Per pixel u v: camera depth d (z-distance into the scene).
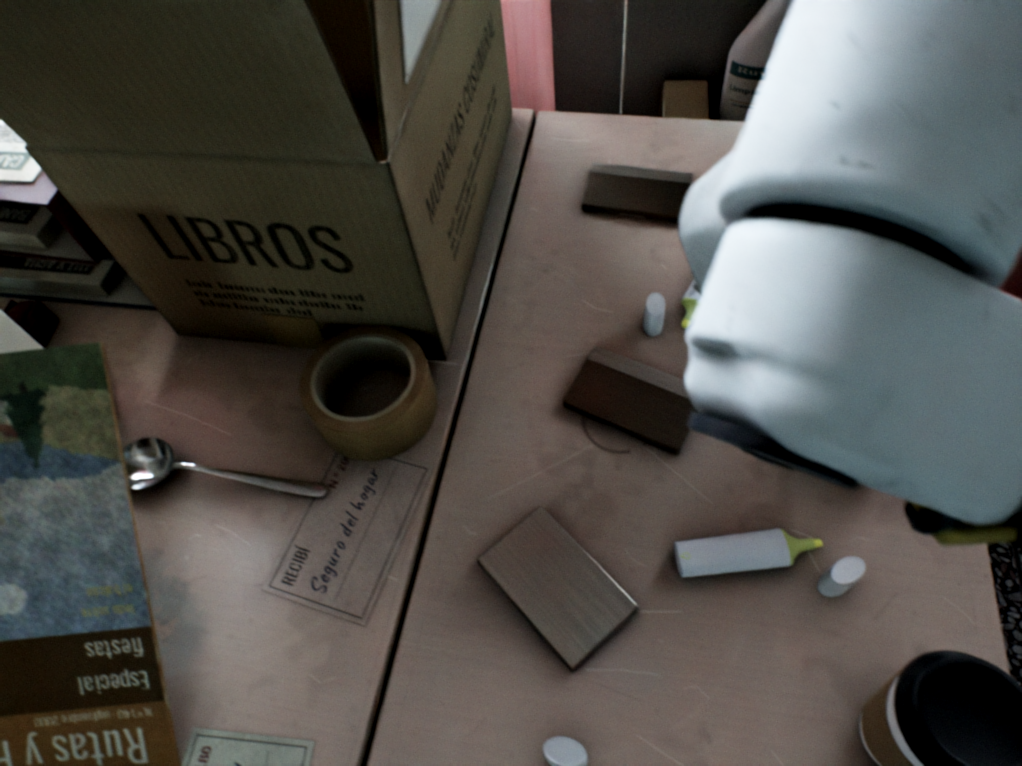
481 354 0.615
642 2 0.934
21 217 0.622
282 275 0.544
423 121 0.486
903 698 0.356
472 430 0.574
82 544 0.435
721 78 1.006
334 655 0.484
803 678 0.454
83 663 0.443
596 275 0.654
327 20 0.727
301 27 0.338
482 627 0.487
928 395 0.167
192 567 0.528
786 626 0.473
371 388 0.604
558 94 1.078
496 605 0.495
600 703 0.455
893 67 0.161
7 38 0.374
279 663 0.484
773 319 0.171
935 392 0.167
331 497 0.550
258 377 0.620
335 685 0.473
